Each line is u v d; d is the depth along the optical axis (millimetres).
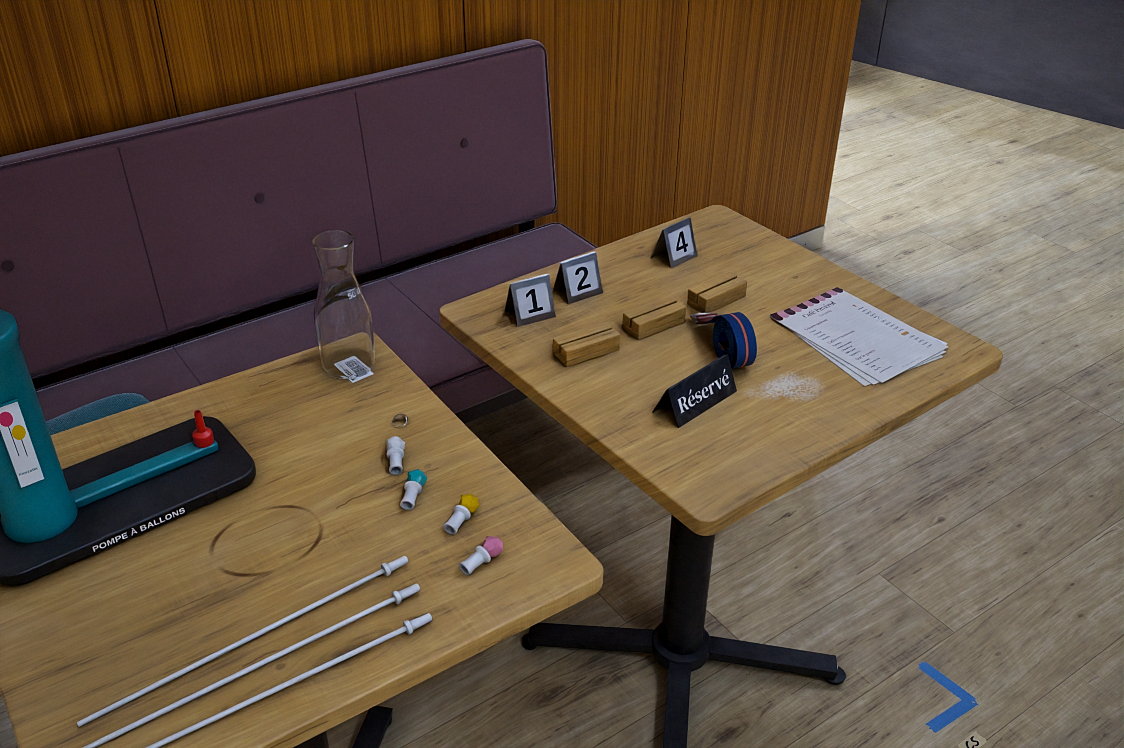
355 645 1139
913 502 2419
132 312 2026
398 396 1493
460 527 1283
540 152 2419
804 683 2015
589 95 2556
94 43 1871
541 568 1230
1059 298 3126
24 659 1122
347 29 2127
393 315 2183
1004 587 2213
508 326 1637
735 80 2811
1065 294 3144
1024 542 2318
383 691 1103
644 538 2324
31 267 1895
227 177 2034
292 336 2119
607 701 1981
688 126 2792
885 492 2446
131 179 1936
